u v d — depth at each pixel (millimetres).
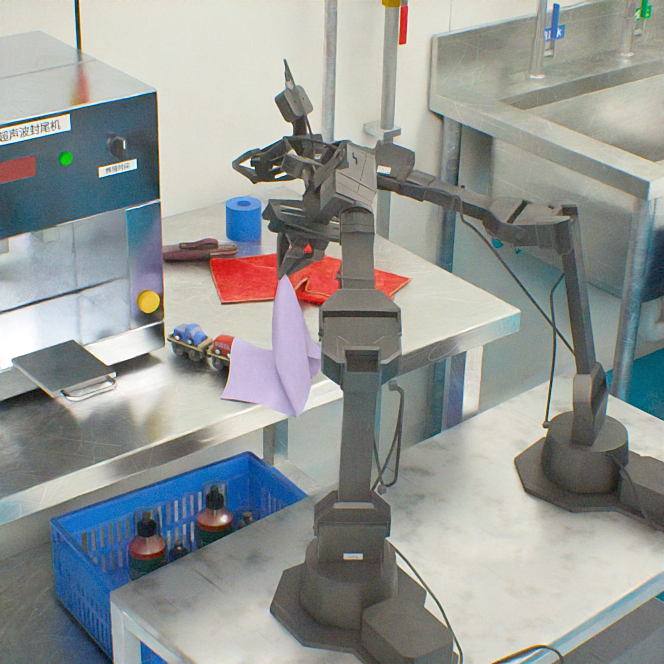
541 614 2051
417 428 3483
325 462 3331
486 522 2241
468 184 3273
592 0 3293
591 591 2099
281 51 2809
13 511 1937
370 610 1964
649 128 3402
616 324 3822
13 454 2013
